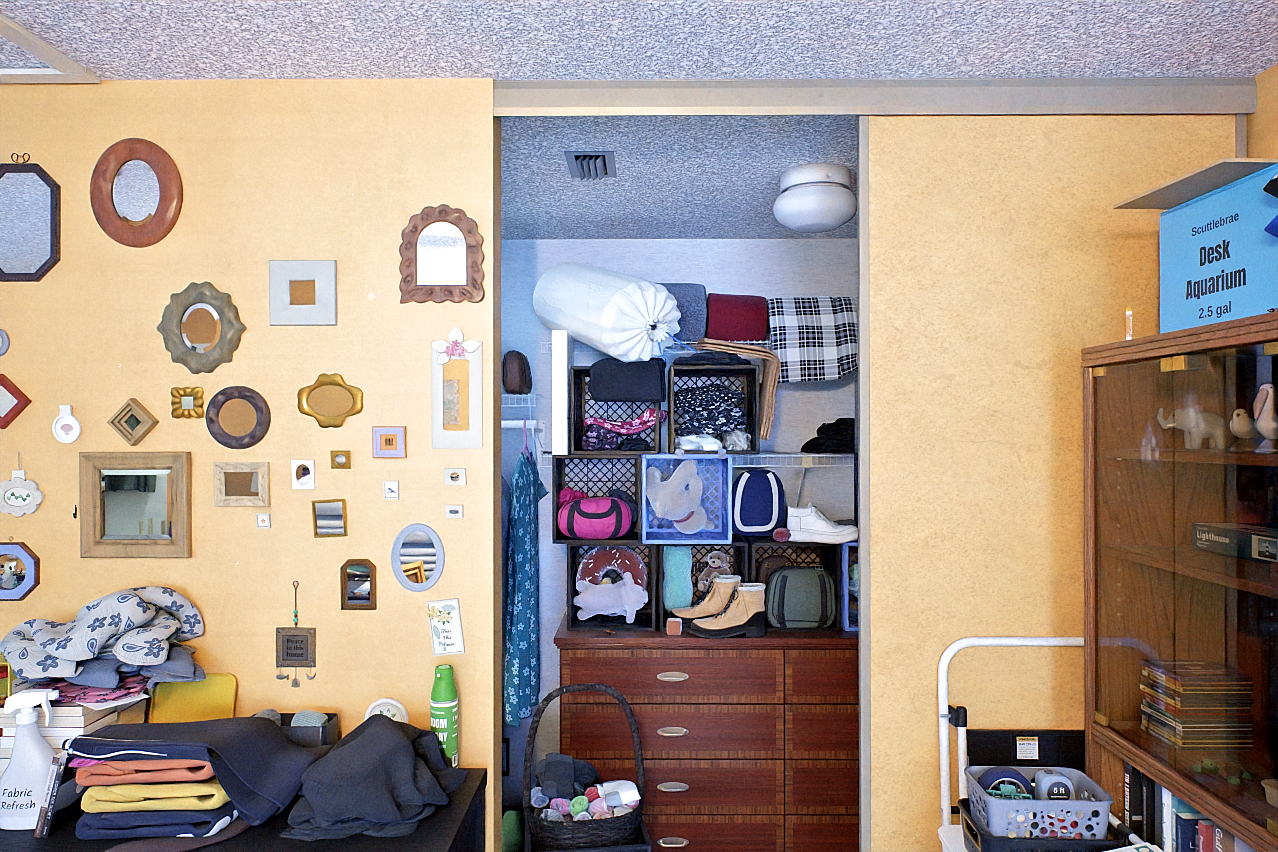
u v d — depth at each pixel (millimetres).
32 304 2002
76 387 2000
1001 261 2014
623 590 3168
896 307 2016
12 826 1640
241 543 1996
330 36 1786
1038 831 1605
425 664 1991
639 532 3068
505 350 3666
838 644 2993
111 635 1786
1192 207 1655
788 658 3007
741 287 3661
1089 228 2013
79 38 1793
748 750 3007
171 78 1996
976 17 1708
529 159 2592
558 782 2323
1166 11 1685
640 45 1830
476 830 1901
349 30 1759
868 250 2009
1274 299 1440
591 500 3057
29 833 1631
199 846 1570
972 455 2012
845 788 3003
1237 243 1530
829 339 3291
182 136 2002
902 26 1746
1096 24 1738
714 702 3008
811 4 1655
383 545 1993
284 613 1994
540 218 3307
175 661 1843
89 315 2001
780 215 2707
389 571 1993
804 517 3113
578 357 3664
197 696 1979
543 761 2436
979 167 2016
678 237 3633
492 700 1989
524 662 3188
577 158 2701
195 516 1997
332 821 1584
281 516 1995
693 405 3117
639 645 2997
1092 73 1976
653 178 2788
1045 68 1949
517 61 1908
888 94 1993
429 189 1997
